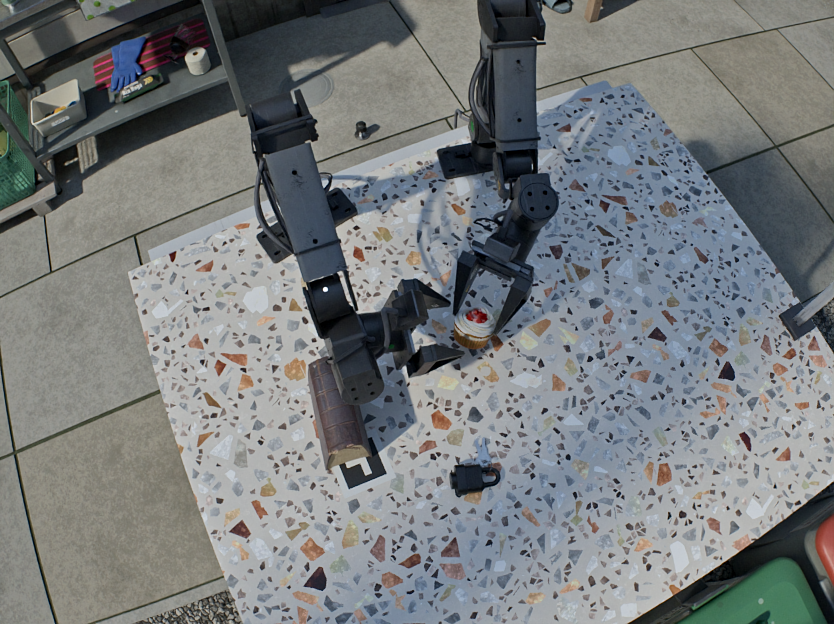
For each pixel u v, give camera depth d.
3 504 1.666
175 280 1.132
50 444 1.754
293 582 0.914
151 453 1.752
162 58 2.134
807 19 2.633
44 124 1.935
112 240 2.060
